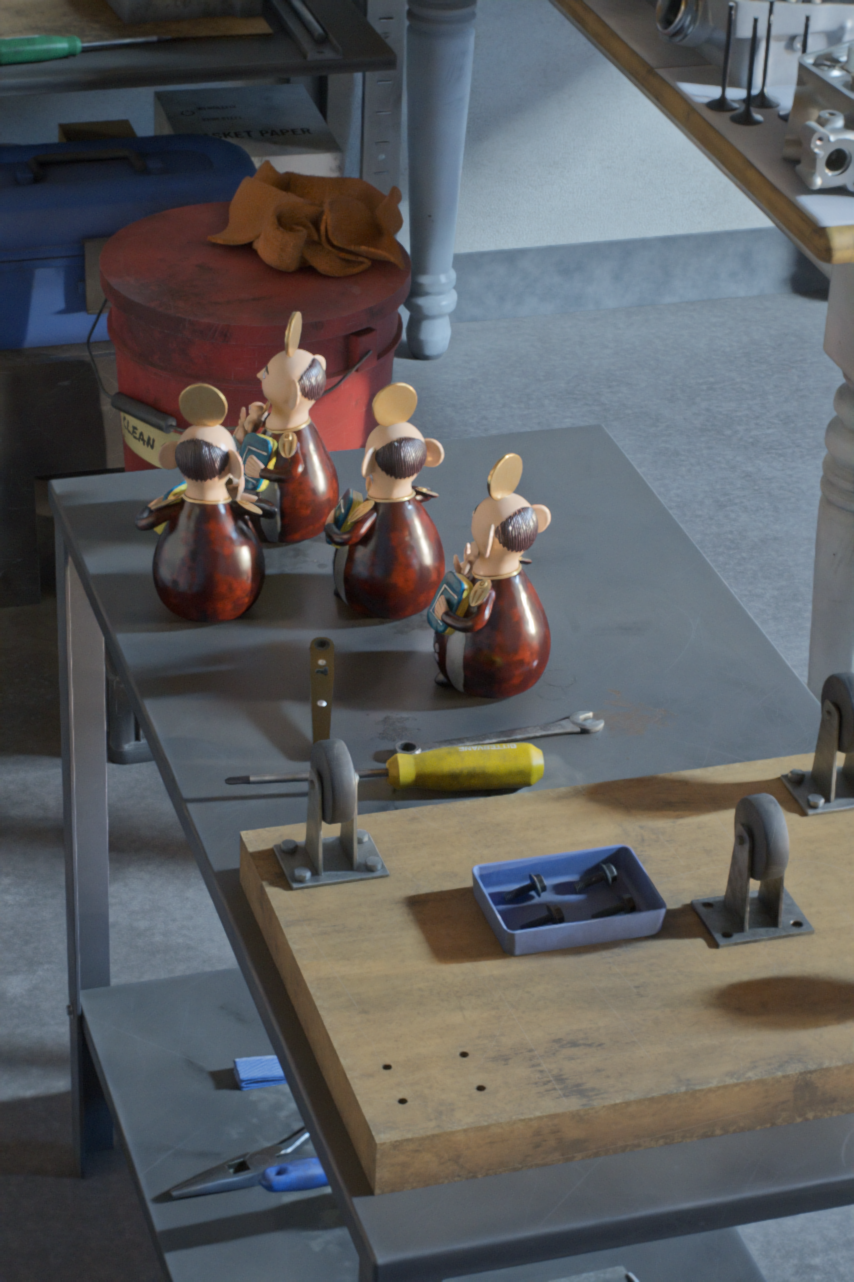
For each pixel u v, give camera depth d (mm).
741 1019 1683
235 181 3353
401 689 2043
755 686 2065
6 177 3341
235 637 2095
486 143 4042
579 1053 1651
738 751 1992
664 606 2156
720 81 2814
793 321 4203
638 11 2979
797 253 4270
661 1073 1639
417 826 1837
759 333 4164
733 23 2748
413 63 3825
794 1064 1650
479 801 1863
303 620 2119
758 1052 1658
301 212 3030
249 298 2997
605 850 1790
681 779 1894
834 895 1791
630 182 4137
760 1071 1644
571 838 1832
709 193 4182
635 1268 2259
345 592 2113
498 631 2000
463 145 3900
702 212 4194
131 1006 2511
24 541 3404
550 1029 1668
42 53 3292
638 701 2042
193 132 3639
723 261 4240
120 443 3391
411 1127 1591
